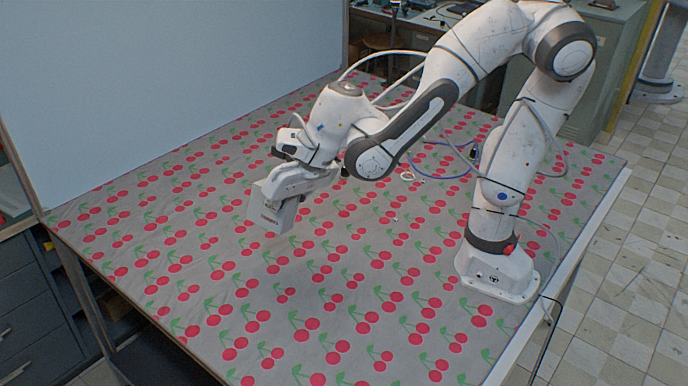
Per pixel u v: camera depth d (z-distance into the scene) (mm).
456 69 914
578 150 1851
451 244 1441
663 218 2966
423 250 1421
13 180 1754
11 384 1824
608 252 2732
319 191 1638
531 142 1058
